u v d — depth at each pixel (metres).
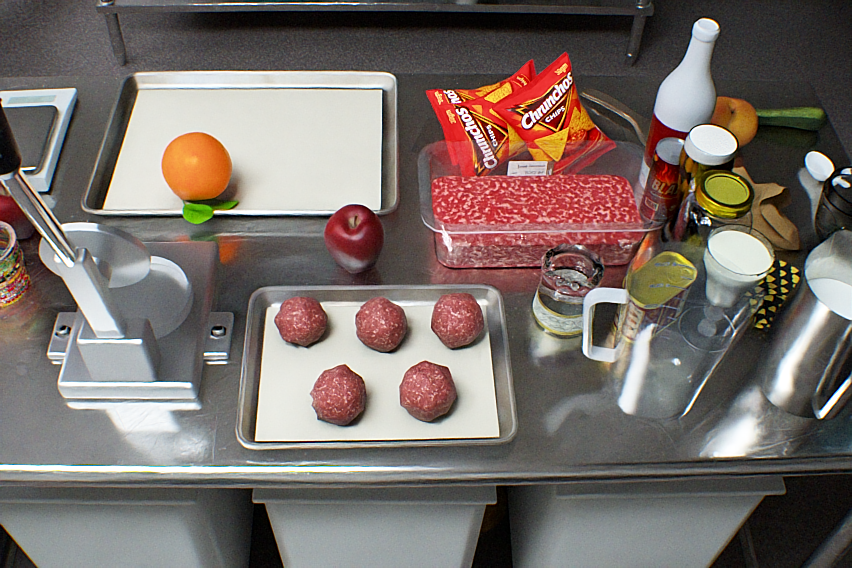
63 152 1.373
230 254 1.245
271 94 1.471
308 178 1.342
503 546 1.942
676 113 1.223
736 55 3.165
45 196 1.309
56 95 1.429
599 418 1.090
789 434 1.081
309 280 1.219
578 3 2.889
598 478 1.052
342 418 1.044
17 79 1.491
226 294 1.199
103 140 1.356
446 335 1.120
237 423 1.042
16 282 1.162
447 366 1.130
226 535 1.514
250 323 1.139
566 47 3.151
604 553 1.423
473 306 1.121
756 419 1.094
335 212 1.190
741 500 1.287
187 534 1.323
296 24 3.193
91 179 1.301
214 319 1.156
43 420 1.062
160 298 1.145
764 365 1.096
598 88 1.515
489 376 1.122
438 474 1.041
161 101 1.452
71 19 3.192
